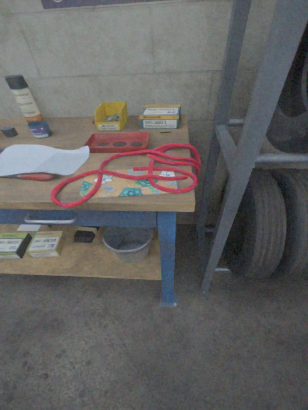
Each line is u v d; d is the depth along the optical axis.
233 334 1.035
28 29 0.778
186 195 0.524
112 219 0.625
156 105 0.898
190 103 0.938
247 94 0.895
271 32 0.363
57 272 1.103
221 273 1.282
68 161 0.681
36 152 0.736
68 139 0.813
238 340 1.015
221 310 1.122
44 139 0.824
